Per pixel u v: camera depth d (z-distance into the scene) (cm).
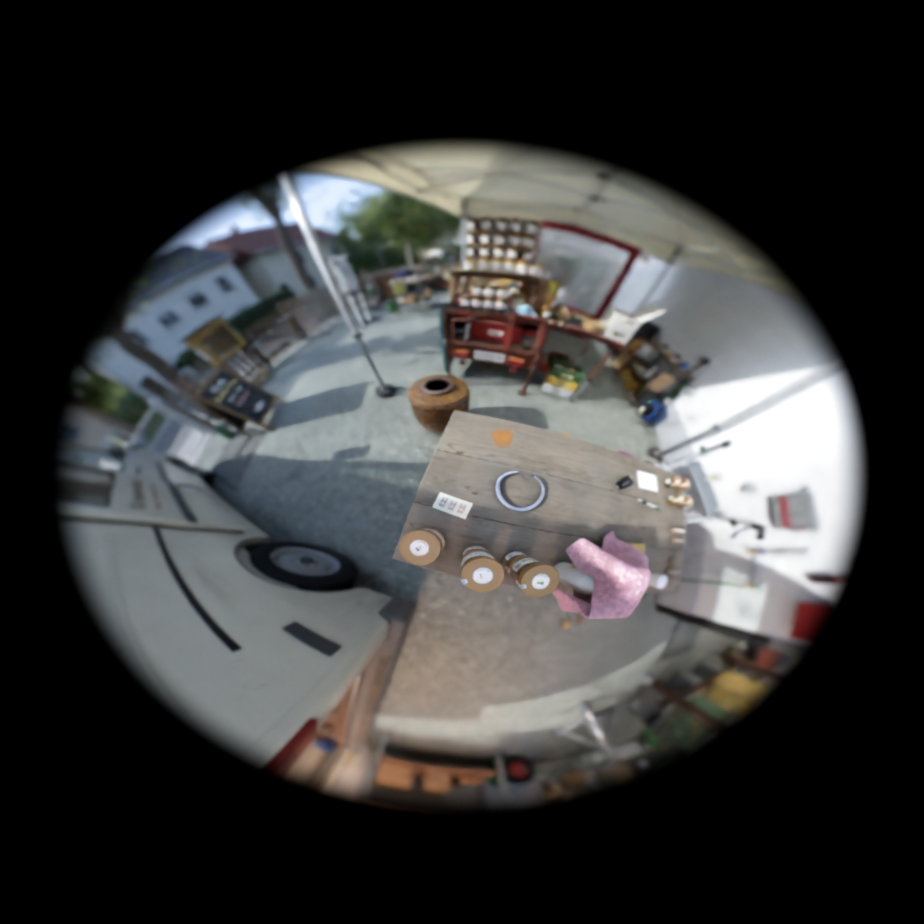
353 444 133.3
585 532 39.8
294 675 11.9
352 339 212.5
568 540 39.3
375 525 110.7
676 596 66.2
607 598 17.5
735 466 53.1
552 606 89.7
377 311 276.1
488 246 40.8
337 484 121.0
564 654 73.0
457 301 90.9
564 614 86.6
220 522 49.2
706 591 46.7
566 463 46.8
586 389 159.6
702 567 59.0
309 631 26.7
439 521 41.5
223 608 16.7
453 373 163.3
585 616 16.7
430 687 63.8
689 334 69.8
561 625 83.4
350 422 141.8
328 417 145.4
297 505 114.5
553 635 80.7
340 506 115.0
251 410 115.5
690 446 95.6
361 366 175.3
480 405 146.1
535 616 87.6
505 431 50.4
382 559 102.7
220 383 77.9
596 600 18.3
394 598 65.4
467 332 103.3
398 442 133.1
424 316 239.7
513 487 44.4
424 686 64.1
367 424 140.3
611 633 75.8
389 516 113.1
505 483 44.8
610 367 183.9
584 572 25.3
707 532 66.2
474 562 24.7
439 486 44.6
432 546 30.5
